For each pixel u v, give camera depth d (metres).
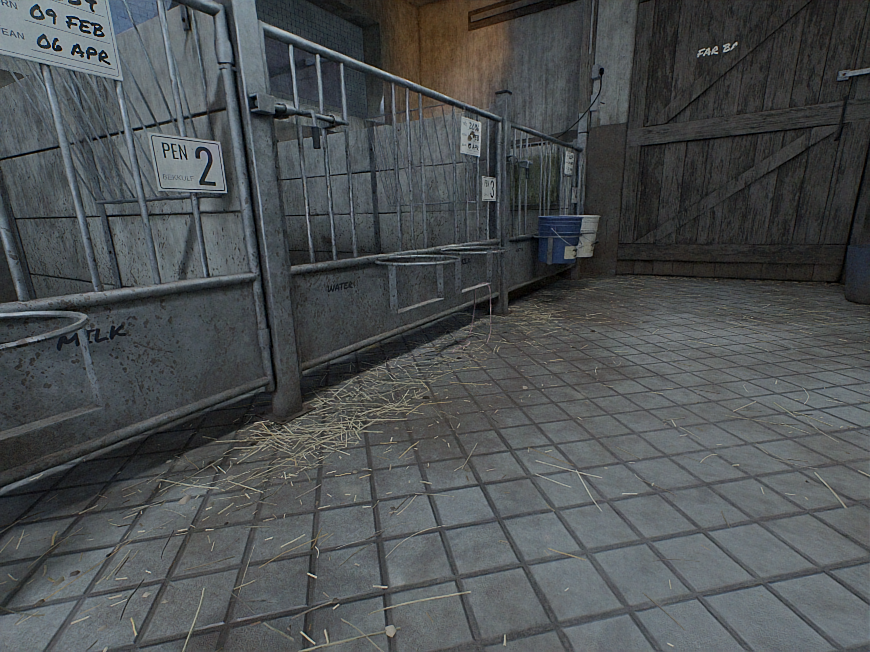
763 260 3.202
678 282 3.301
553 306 2.590
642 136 3.430
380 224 2.743
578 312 2.419
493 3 3.880
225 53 0.987
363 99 4.027
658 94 3.338
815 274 3.087
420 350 1.813
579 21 3.557
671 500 0.846
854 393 1.305
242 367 1.121
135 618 0.630
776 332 1.939
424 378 1.501
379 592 0.656
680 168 3.364
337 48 3.809
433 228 2.542
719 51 3.099
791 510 0.814
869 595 0.641
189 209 1.277
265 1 3.228
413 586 0.665
